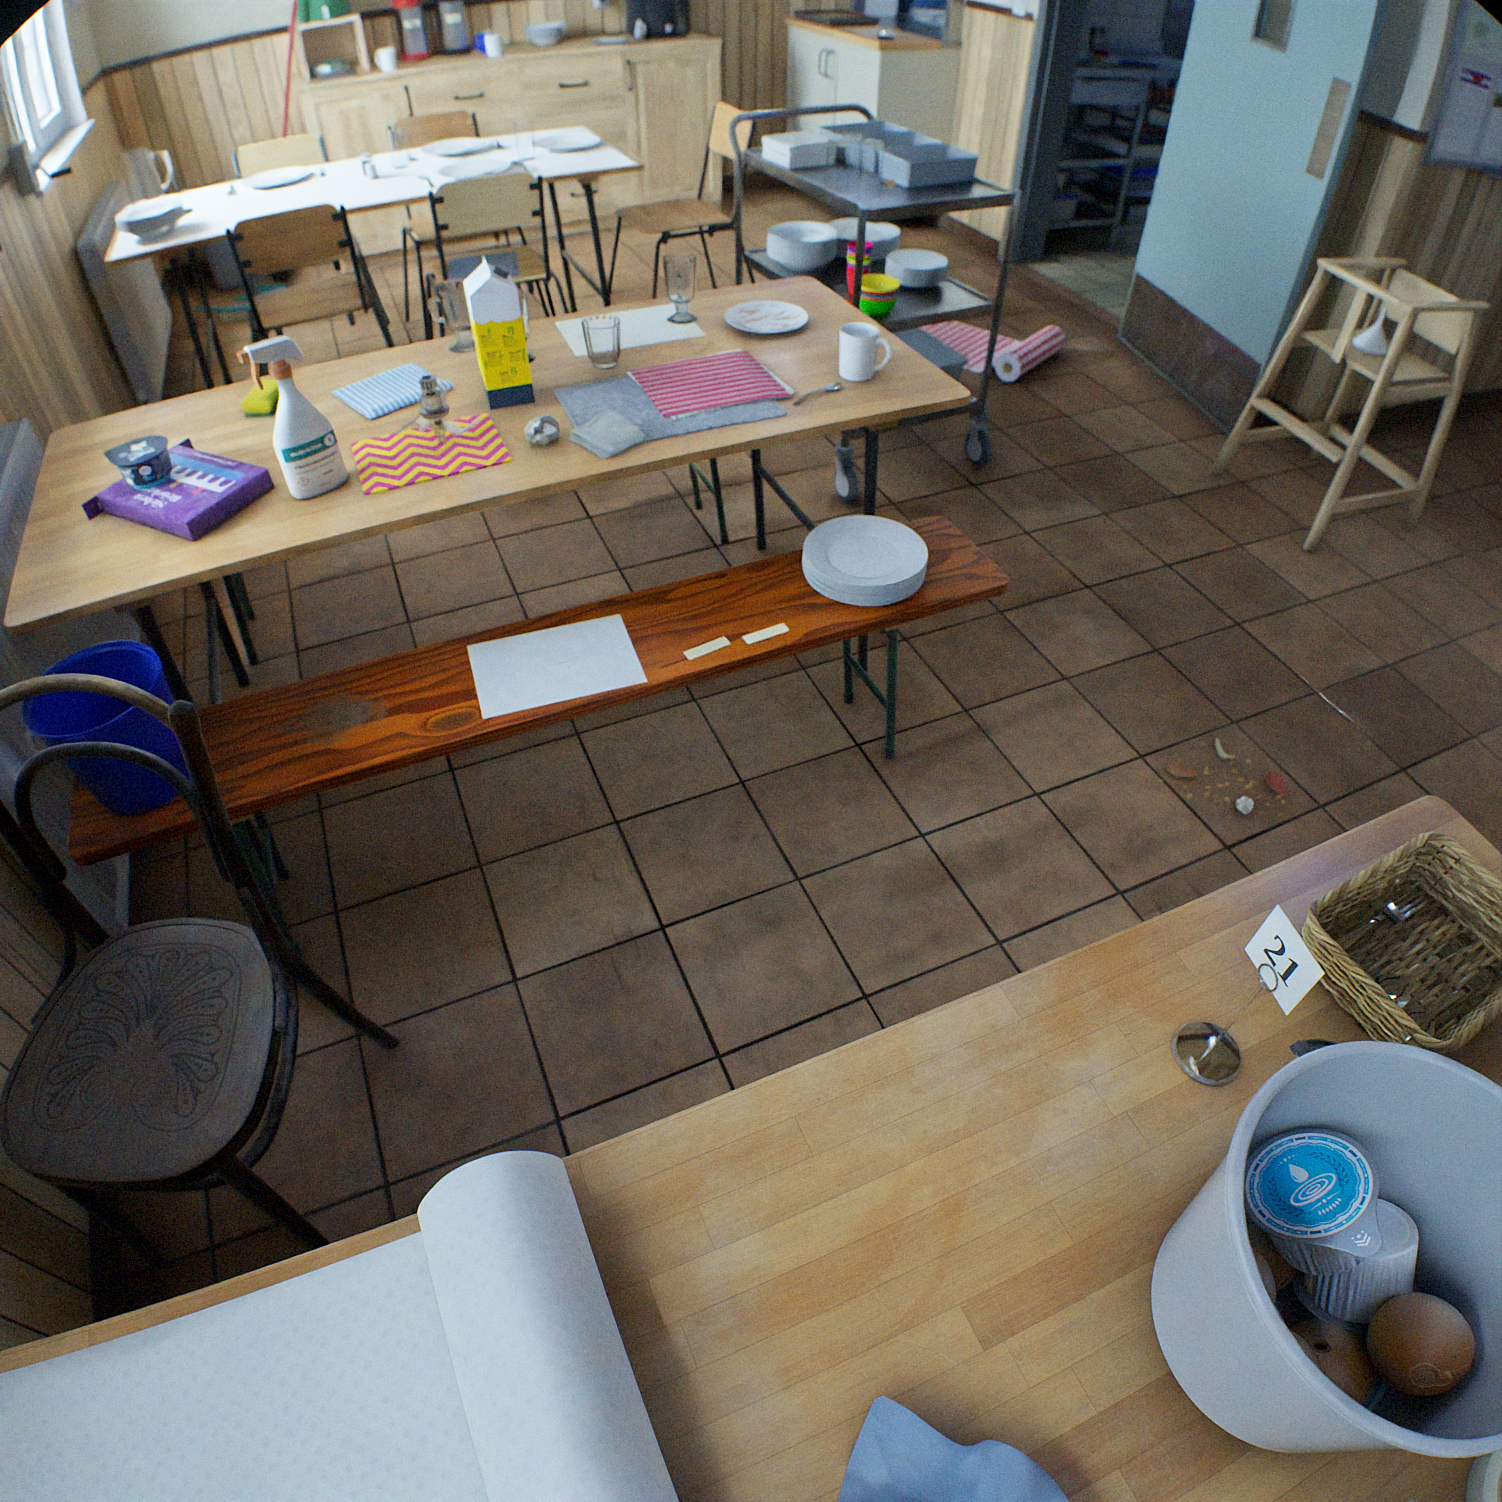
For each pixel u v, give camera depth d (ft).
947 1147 2.725
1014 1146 2.727
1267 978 2.564
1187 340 11.142
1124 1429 2.218
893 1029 2.979
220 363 11.374
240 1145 3.656
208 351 10.197
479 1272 2.191
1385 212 8.711
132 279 10.336
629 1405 2.098
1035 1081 2.864
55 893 3.911
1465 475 10.470
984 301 8.863
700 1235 2.554
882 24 14.732
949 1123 2.774
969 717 7.453
